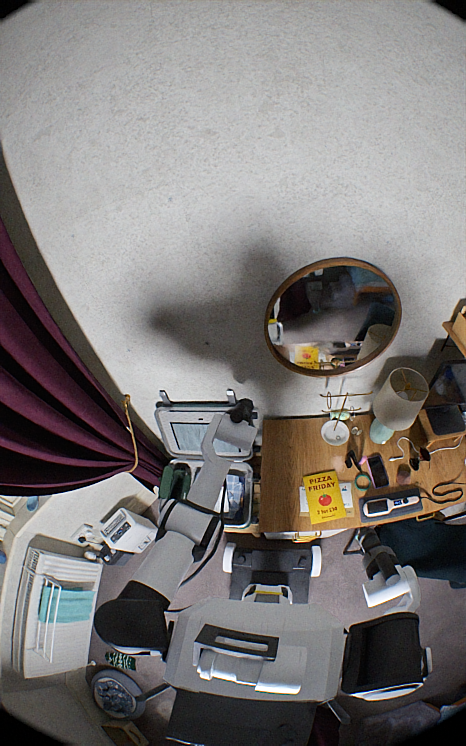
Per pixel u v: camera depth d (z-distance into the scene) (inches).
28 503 30.76
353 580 40.08
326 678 4.59
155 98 12.74
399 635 5.58
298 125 14.37
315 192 19.00
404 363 33.65
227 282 27.52
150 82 11.32
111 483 49.39
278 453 41.05
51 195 19.23
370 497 31.81
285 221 21.64
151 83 11.42
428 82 6.58
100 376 43.32
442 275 22.17
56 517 37.92
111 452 36.03
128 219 22.29
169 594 11.84
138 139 15.88
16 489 20.22
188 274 27.11
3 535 25.37
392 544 32.01
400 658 3.95
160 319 32.30
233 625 8.51
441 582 30.34
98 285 28.70
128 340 35.69
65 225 22.30
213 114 14.25
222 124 14.99
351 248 22.61
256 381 39.91
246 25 6.42
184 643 7.51
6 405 19.43
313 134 14.79
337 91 10.97
